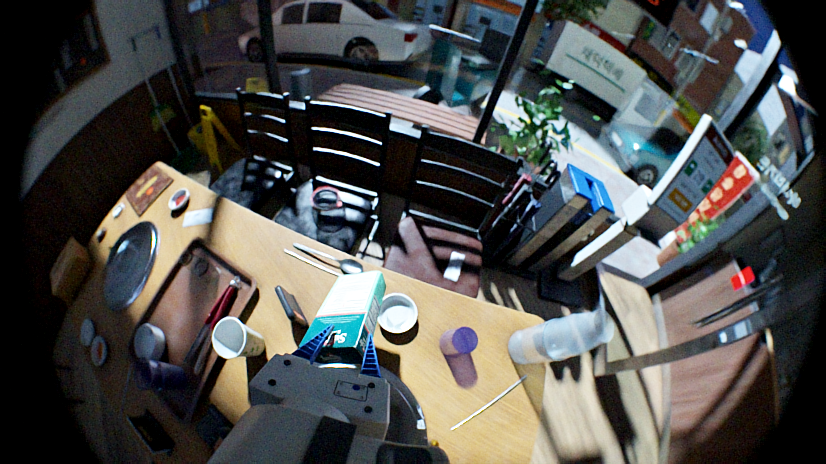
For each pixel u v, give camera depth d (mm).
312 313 441
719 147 392
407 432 322
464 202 1536
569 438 803
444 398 387
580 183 887
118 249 304
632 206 831
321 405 102
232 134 1598
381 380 170
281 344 381
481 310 527
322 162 1606
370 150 1399
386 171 1511
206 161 1494
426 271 856
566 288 1434
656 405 882
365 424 111
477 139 1156
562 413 910
